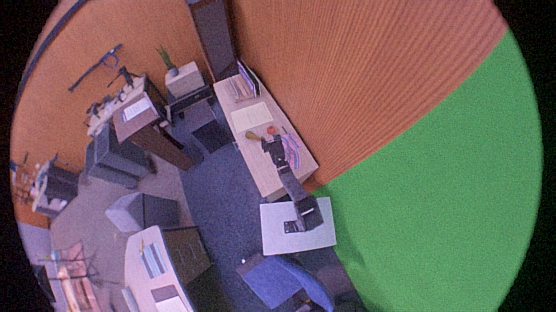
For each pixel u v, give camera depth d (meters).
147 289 0.656
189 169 1.813
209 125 1.476
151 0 0.773
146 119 0.908
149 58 1.357
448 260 0.234
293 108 0.948
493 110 0.086
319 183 1.109
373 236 0.660
